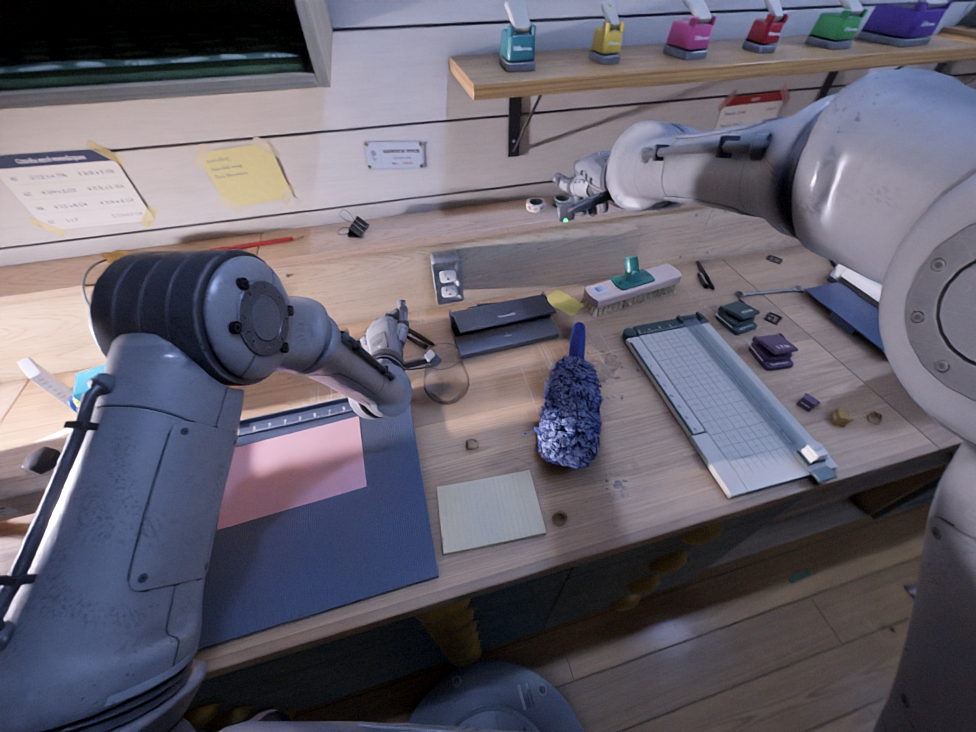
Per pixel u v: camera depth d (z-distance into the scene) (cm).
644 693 115.9
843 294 93.7
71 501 20.4
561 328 89.2
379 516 59.8
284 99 66.4
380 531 58.4
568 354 83.8
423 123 74.9
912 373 13.3
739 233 102.6
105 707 18.1
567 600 93.2
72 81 36.1
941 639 14.2
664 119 86.1
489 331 85.7
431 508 61.8
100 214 71.2
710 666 120.1
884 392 77.0
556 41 70.7
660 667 119.9
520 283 95.3
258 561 55.6
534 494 62.1
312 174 75.7
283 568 55.0
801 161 18.0
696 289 98.7
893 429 71.4
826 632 125.8
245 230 79.7
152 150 66.7
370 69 66.6
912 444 69.3
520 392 77.0
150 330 23.4
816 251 19.3
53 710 17.1
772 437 68.4
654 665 120.2
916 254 12.8
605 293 90.3
